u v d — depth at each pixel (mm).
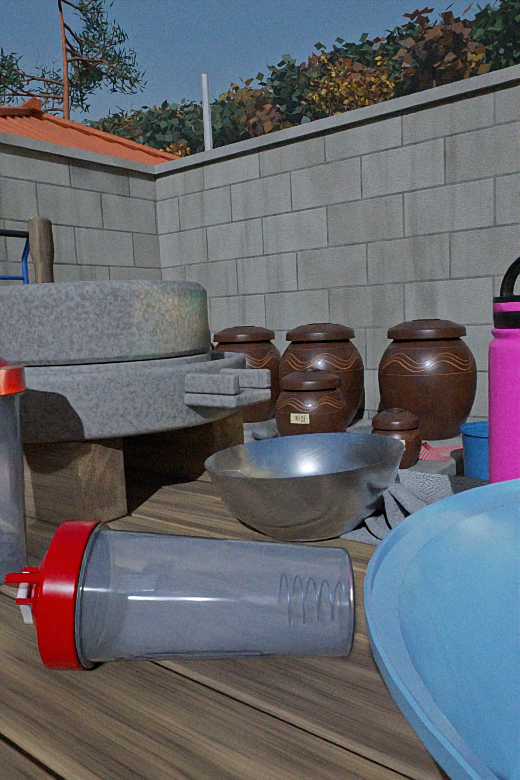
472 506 339
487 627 309
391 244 2813
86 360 691
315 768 305
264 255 3262
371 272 2892
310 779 298
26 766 316
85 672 399
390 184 2781
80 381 643
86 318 684
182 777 303
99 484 683
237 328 2986
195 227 3538
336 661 398
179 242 3631
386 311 2869
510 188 2471
